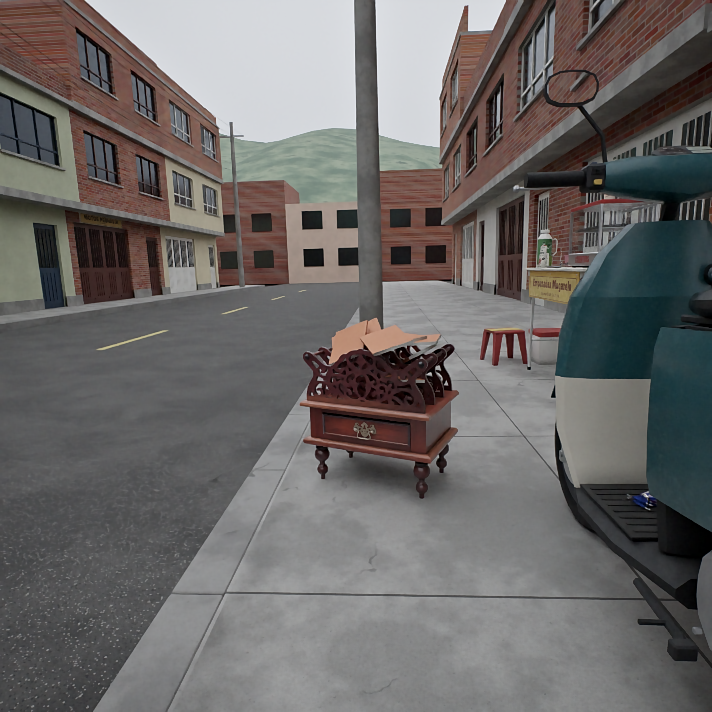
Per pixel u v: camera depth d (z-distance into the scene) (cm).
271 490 188.2
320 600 125.1
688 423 77.7
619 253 111.8
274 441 241.9
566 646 107.9
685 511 80.6
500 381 352.4
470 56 1494.7
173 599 127.0
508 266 1212.2
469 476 195.9
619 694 95.6
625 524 102.3
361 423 181.4
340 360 178.7
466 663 104.1
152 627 117.2
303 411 291.5
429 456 169.9
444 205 2055.7
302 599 125.6
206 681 101.3
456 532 155.1
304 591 128.7
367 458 217.2
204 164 2200.1
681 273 109.1
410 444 174.0
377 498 179.4
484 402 300.1
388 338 176.9
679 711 91.7
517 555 142.0
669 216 110.0
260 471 206.3
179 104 1940.0
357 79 549.7
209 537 156.1
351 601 124.4
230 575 136.4
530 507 169.7
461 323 707.0
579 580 130.2
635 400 120.1
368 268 580.8
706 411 73.2
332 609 121.7
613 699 94.6
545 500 174.4
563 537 150.7
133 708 95.5
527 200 1015.3
